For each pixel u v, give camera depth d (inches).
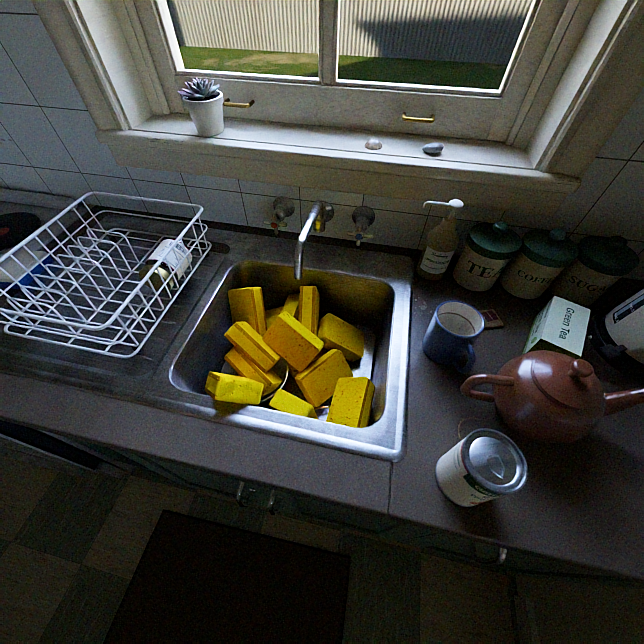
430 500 16.85
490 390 20.94
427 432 19.15
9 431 31.02
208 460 18.10
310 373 25.58
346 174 25.75
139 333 24.04
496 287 27.08
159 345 23.34
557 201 23.79
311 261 29.02
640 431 19.23
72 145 29.61
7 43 23.79
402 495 16.99
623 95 18.23
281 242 30.80
